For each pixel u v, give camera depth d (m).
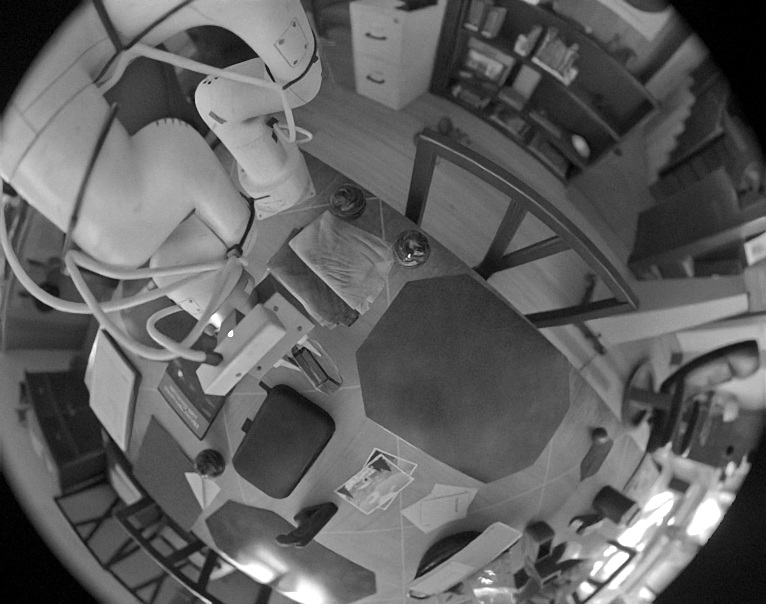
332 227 0.422
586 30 0.390
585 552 0.289
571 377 0.393
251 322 0.172
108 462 0.575
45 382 0.446
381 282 0.408
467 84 1.239
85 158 0.051
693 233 0.578
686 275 0.731
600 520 0.284
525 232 1.230
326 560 0.328
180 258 0.168
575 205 1.263
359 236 0.428
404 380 0.396
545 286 1.184
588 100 0.725
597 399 0.383
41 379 0.422
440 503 0.356
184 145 0.110
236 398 0.390
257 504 0.354
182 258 0.169
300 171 0.394
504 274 1.193
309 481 0.367
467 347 0.403
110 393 0.358
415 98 1.382
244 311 0.230
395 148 1.305
